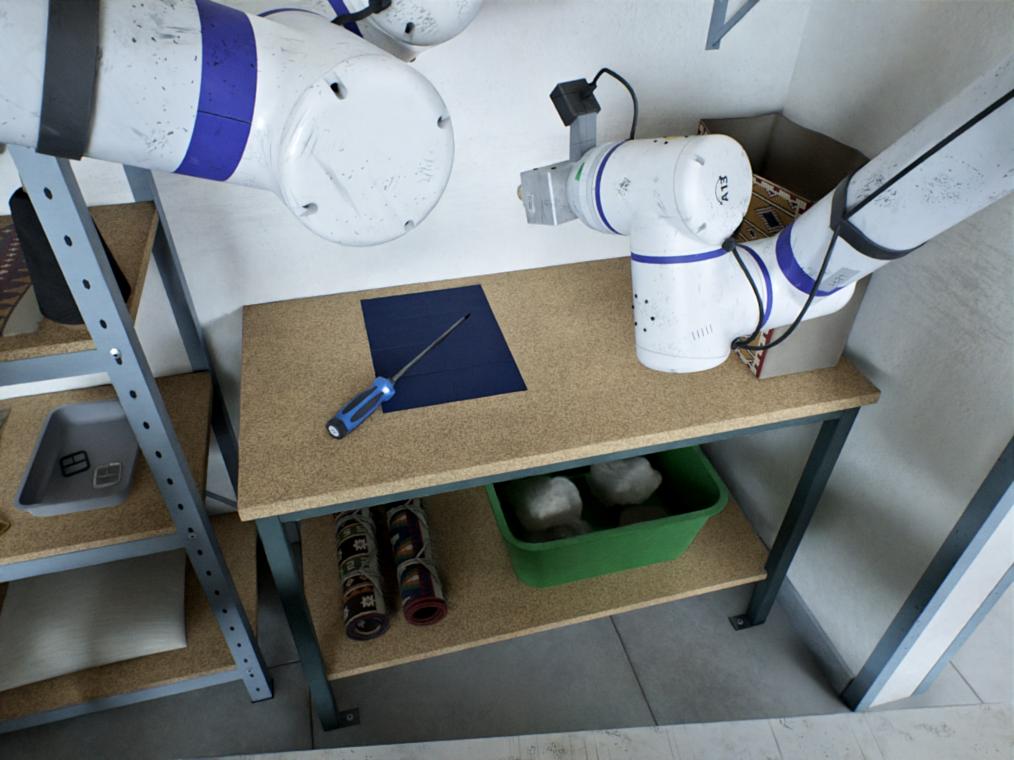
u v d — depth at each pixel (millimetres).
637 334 768
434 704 1302
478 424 972
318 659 1115
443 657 1373
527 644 1395
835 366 1074
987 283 892
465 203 1184
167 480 927
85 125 310
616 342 1119
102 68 303
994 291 884
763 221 971
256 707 1296
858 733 719
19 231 725
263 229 1124
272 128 346
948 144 533
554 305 1199
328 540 1389
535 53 1060
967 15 861
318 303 1200
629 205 714
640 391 1027
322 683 1160
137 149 334
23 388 1192
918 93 948
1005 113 489
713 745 709
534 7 1019
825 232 664
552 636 1409
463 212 1193
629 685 1332
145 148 335
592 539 1183
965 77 877
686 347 729
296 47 358
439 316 1171
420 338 1123
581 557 1246
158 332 1190
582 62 1086
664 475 1455
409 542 1291
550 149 1161
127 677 1203
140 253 927
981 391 925
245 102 341
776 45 1147
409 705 1301
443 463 915
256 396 1015
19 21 282
